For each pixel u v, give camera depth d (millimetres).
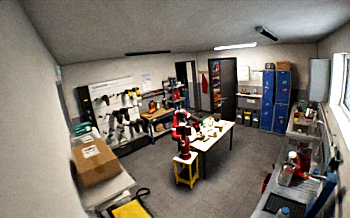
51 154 411
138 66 3787
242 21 1032
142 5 607
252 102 4078
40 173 243
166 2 609
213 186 2116
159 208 1786
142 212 1364
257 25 1161
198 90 5623
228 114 4204
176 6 675
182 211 1702
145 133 3655
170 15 817
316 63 1479
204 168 2247
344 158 579
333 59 1189
